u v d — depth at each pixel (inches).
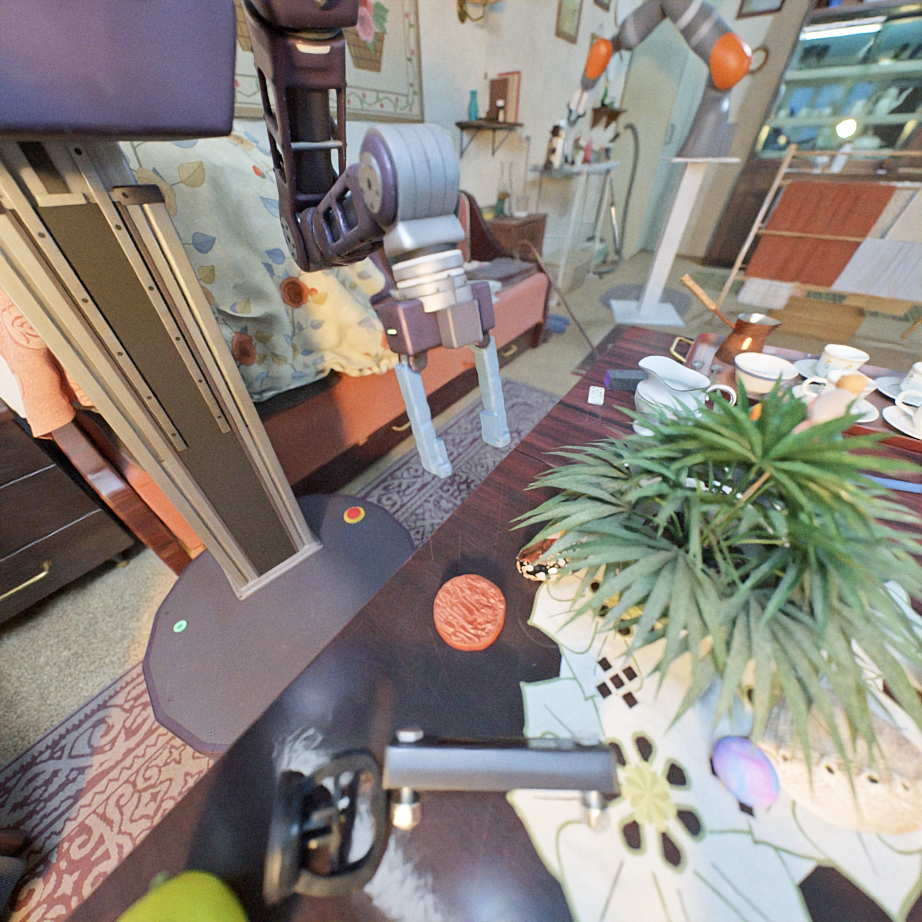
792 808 9.55
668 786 9.90
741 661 8.57
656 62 117.44
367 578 28.95
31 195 12.72
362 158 10.56
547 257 120.09
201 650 24.87
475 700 11.50
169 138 10.18
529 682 11.88
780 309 89.19
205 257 25.71
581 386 26.56
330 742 10.71
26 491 30.83
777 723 10.63
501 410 15.66
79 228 13.70
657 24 71.12
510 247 79.22
